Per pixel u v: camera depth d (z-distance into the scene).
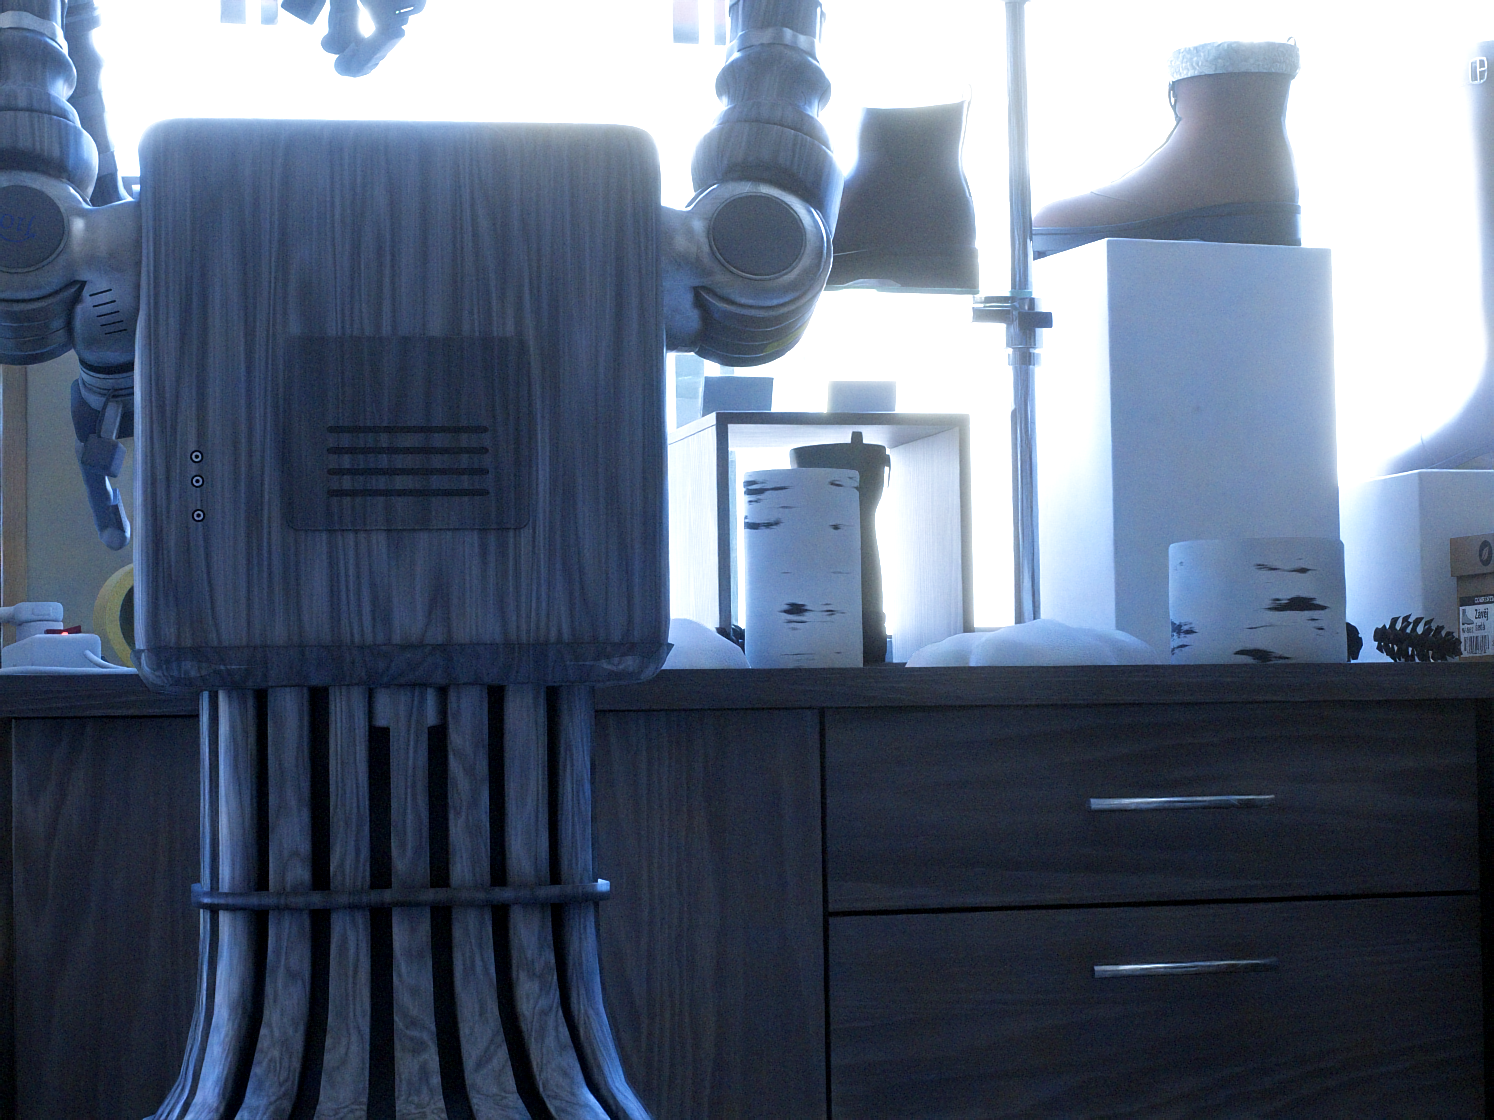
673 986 2.763
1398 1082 2.949
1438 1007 2.965
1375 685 2.939
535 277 2.135
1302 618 2.959
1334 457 3.231
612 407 2.139
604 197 2.146
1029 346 3.168
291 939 2.098
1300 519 3.213
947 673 2.824
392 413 2.111
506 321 2.130
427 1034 2.092
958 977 2.836
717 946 2.776
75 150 2.213
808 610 2.875
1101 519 3.165
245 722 2.110
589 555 2.131
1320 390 3.229
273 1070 2.069
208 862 2.134
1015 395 3.175
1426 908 2.967
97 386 2.504
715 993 2.773
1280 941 2.924
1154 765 2.899
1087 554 3.191
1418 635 3.018
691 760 2.779
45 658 2.741
